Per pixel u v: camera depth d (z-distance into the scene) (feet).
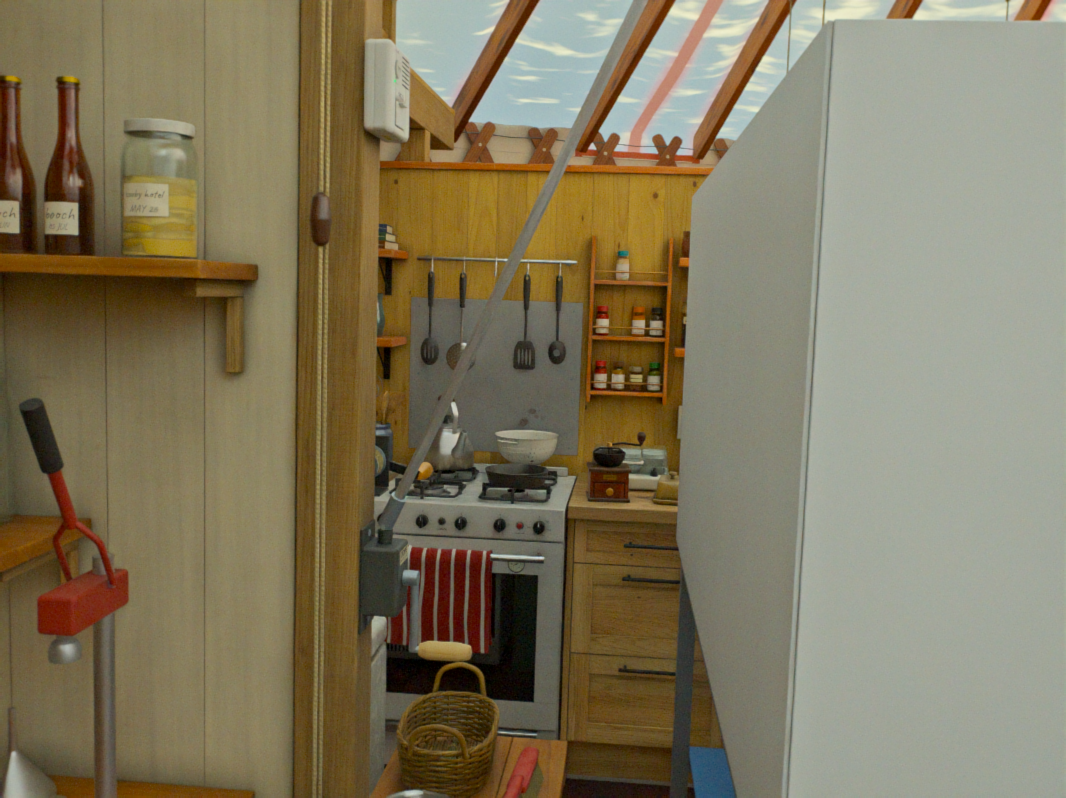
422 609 10.327
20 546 4.420
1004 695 3.540
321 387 4.769
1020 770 3.561
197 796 4.957
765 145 4.747
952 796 3.588
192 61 4.729
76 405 4.944
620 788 10.805
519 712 10.584
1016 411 3.444
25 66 4.806
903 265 3.426
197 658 5.010
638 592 10.544
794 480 3.650
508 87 14.724
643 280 12.024
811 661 3.580
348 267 4.702
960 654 3.538
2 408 4.981
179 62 4.735
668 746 10.645
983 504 3.483
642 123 15.992
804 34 13.797
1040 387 3.431
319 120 4.650
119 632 5.036
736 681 5.011
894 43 3.360
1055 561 3.483
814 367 3.482
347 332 4.732
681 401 12.118
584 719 10.702
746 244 5.311
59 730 5.117
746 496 4.917
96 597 4.306
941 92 3.364
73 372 4.929
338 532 4.829
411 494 10.647
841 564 3.539
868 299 3.446
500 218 12.113
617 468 10.593
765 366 4.466
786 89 4.191
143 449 4.933
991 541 3.493
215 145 4.756
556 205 12.037
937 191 3.395
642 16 13.328
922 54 3.357
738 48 14.237
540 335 12.194
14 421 4.982
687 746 9.896
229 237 4.792
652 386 11.946
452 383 4.680
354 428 4.773
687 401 9.110
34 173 4.852
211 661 5.004
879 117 3.386
